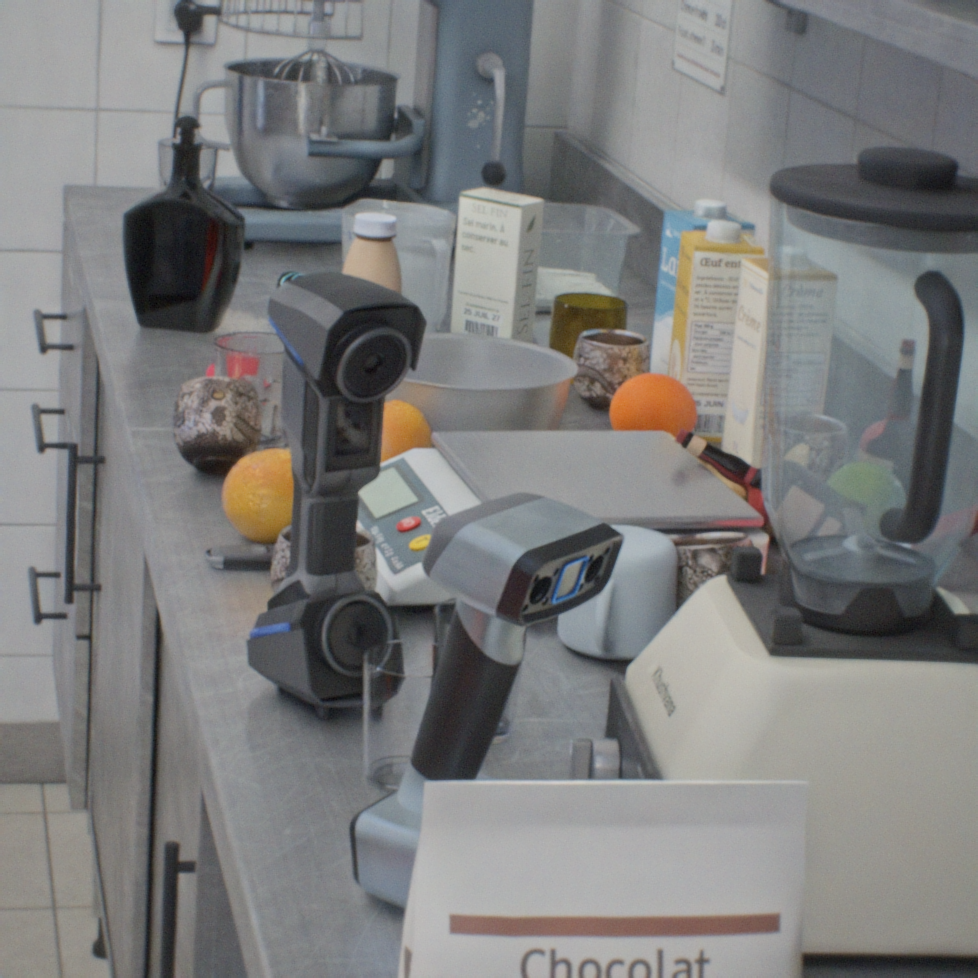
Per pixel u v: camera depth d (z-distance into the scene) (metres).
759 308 2.266
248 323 2.726
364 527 1.967
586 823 0.939
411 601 1.862
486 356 2.362
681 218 2.471
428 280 2.832
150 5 3.393
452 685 1.393
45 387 3.523
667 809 0.943
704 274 2.352
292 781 1.575
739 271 2.355
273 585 1.819
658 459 2.052
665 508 1.924
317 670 1.658
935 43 1.496
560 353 2.317
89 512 3.038
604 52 3.374
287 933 1.379
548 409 2.224
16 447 3.541
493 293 2.691
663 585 1.803
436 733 1.407
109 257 2.997
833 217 1.300
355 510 1.670
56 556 3.521
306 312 1.597
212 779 1.582
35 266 3.469
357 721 1.676
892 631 1.383
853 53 2.462
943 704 1.352
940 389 1.263
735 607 1.432
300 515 1.669
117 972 2.718
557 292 2.905
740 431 2.313
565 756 1.645
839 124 2.499
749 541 1.858
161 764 2.438
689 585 1.840
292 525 1.680
